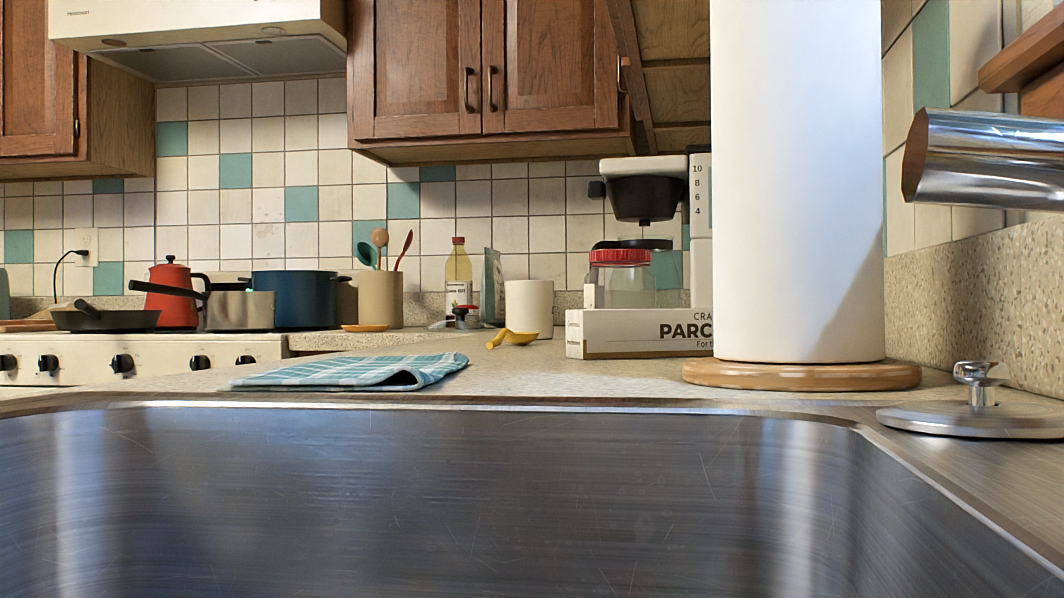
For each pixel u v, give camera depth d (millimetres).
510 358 857
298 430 438
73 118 2284
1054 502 206
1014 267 497
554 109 2040
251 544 438
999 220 558
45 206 2657
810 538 374
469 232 2404
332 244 2479
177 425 451
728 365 530
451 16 2095
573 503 409
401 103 2113
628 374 640
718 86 562
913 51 763
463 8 2084
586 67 2032
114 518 446
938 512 234
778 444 389
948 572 223
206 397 471
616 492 406
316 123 2493
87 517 440
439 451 423
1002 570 187
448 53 2093
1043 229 456
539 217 2367
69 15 2143
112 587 442
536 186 2370
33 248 2666
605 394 494
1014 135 120
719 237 562
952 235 657
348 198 2472
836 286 517
